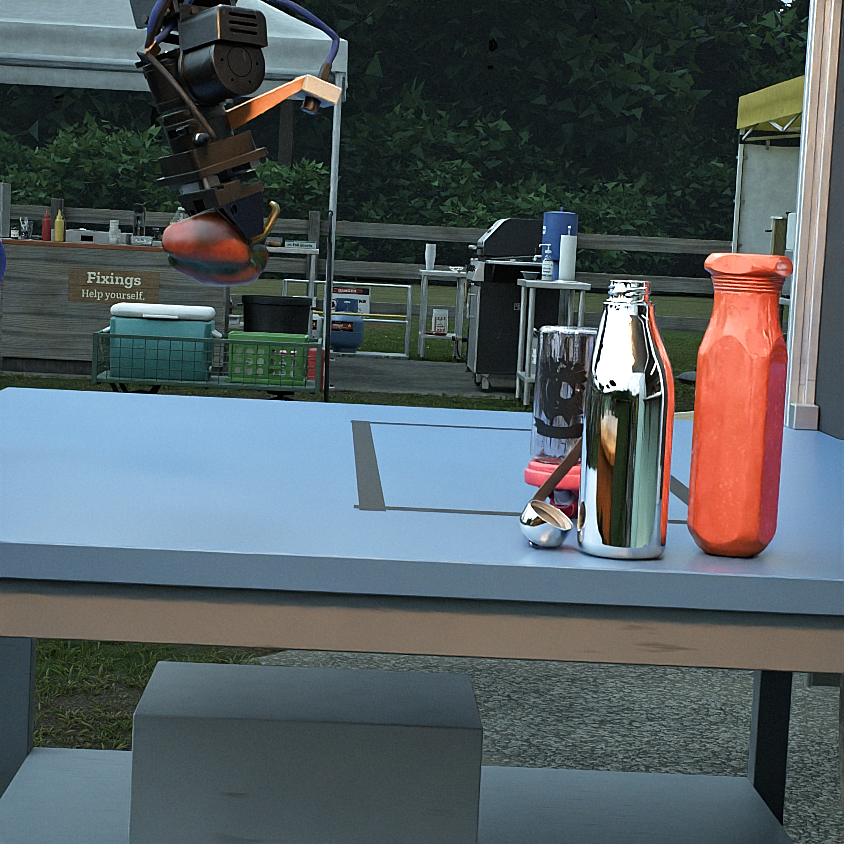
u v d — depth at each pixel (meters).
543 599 1.647
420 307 18.151
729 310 1.721
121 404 2.909
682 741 4.403
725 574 1.650
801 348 3.100
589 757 4.223
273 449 2.412
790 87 14.103
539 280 13.328
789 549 1.805
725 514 1.726
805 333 3.106
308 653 5.121
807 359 3.103
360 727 2.291
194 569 1.636
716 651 1.665
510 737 4.359
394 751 2.295
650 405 1.677
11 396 2.947
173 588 1.647
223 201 1.788
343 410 2.999
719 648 1.665
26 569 1.631
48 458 2.205
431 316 19.409
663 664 1.665
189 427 2.625
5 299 13.959
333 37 1.888
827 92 3.067
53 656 4.944
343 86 16.966
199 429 2.606
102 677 4.743
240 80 1.786
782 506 2.114
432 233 19.341
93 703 4.482
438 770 2.298
